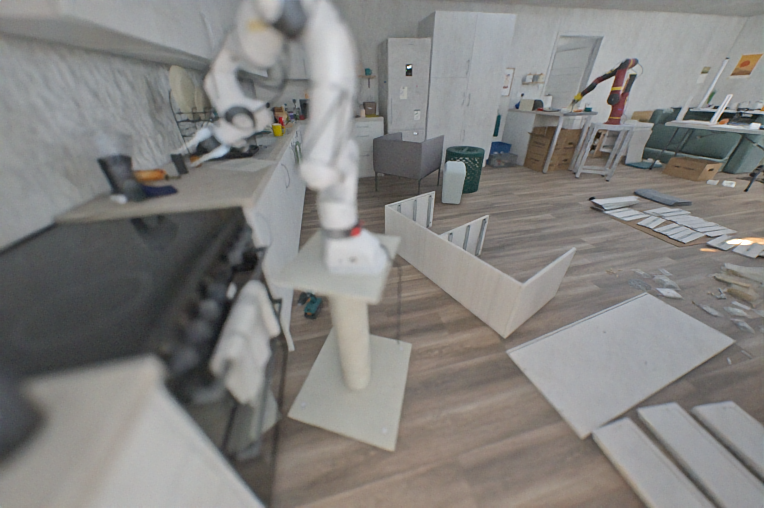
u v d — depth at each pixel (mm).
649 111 5270
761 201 2907
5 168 680
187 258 597
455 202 2977
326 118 538
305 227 2557
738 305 1552
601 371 1193
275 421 931
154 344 400
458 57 3414
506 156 4277
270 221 1194
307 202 3139
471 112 3829
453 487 866
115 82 1093
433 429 1015
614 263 1942
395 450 958
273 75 3269
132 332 412
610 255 2035
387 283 1790
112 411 296
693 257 1991
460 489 861
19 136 721
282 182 1637
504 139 4754
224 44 661
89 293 496
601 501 830
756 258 1964
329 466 920
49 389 320
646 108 5245
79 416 292
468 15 3202
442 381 1181
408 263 1992
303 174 579
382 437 985
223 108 735
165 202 874
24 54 760
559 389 1125
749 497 808
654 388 1122
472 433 1000
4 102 697
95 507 274
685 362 1224
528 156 4274
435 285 1762
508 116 4578
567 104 5042
